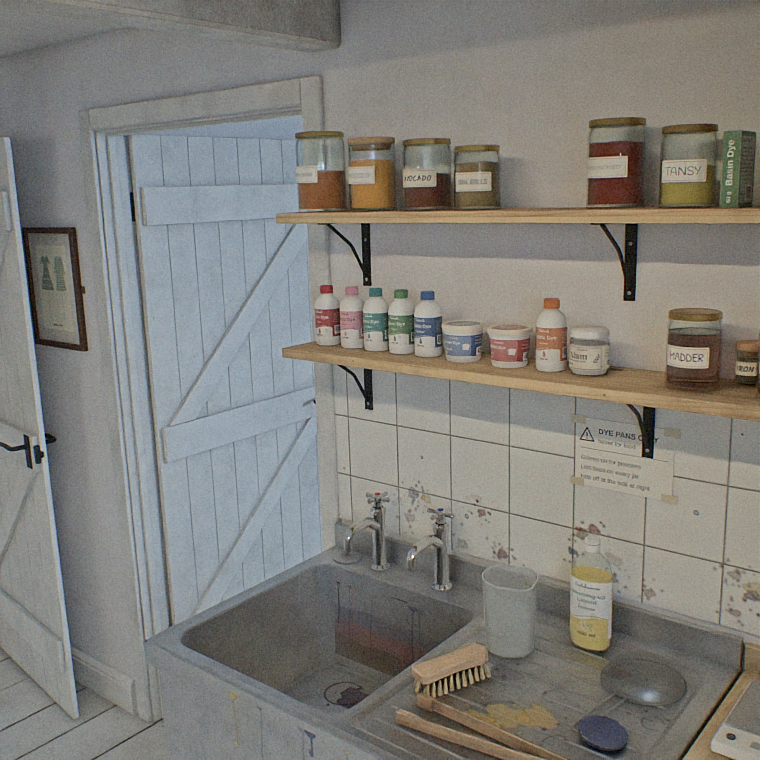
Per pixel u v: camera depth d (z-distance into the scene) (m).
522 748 1.366
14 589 3.228
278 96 2.049
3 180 2.627
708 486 1.573
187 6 1.592
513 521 1.860
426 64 1.794
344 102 1.949
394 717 1.473
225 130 3.039
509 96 1.688
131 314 2.713
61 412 2.982
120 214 2.641
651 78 1.509
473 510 1.922
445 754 1.372
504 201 1.739
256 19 1.724
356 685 2.028
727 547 1.571
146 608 2.900
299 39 1.830
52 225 2.800
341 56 1.930
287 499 3.345
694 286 1.530
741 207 1.316
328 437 2.156
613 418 1.667
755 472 1.514
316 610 2.087
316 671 2.093
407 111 1.846
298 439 3.333
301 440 3.347
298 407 3.310
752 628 1.569
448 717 1.468
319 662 2.108
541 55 1.630
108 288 2.657
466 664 1.551
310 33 1.845
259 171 3.045
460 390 1.884
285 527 3.354
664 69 1.492
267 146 3.061
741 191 1.305
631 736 1.401
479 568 1.908
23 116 2.790
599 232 1.624
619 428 1.661
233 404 3.071
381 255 1.964
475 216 1.567
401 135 1.867
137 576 2.865
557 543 1.800
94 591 3.070
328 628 2.104
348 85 1.933
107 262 2.643
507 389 1.807
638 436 1.639
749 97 1.415
